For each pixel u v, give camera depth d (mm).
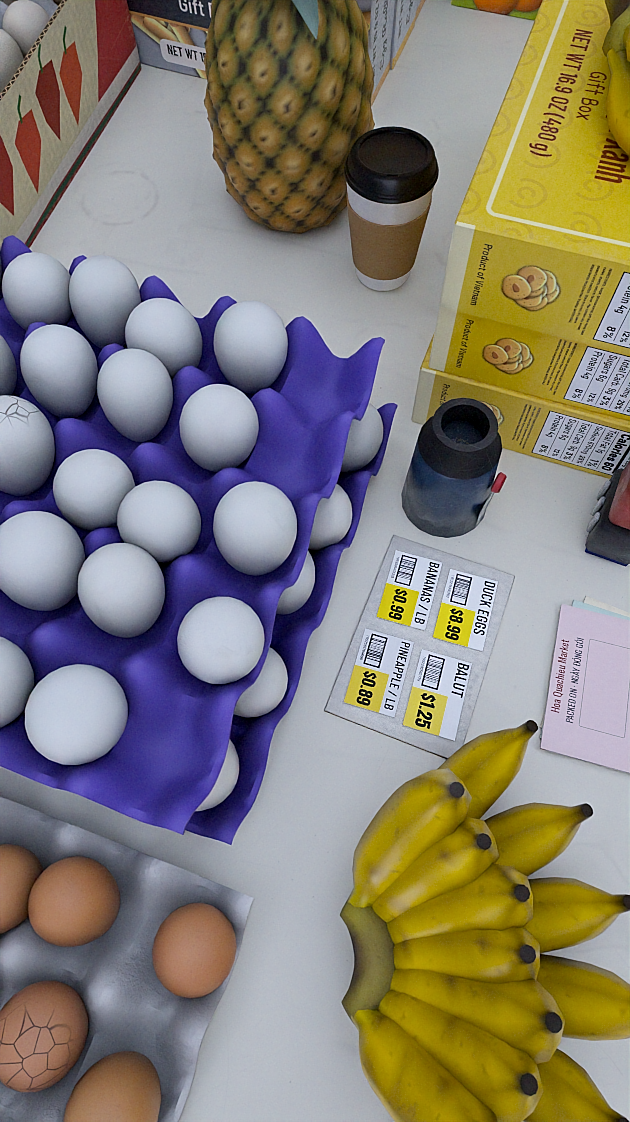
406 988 350
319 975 405
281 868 428
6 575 372
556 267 399
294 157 554
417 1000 343
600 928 365
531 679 474
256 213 615
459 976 336
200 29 693
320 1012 398
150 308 439
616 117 401
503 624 490
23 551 368
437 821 338
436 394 523
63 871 378
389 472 541
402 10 705
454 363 493
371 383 463
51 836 412
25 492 435
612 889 422
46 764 372
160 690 374
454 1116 290
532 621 491
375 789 446
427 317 604
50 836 415
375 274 594
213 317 473
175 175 677
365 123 568
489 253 405
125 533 387
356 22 520
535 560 510
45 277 456
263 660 393
